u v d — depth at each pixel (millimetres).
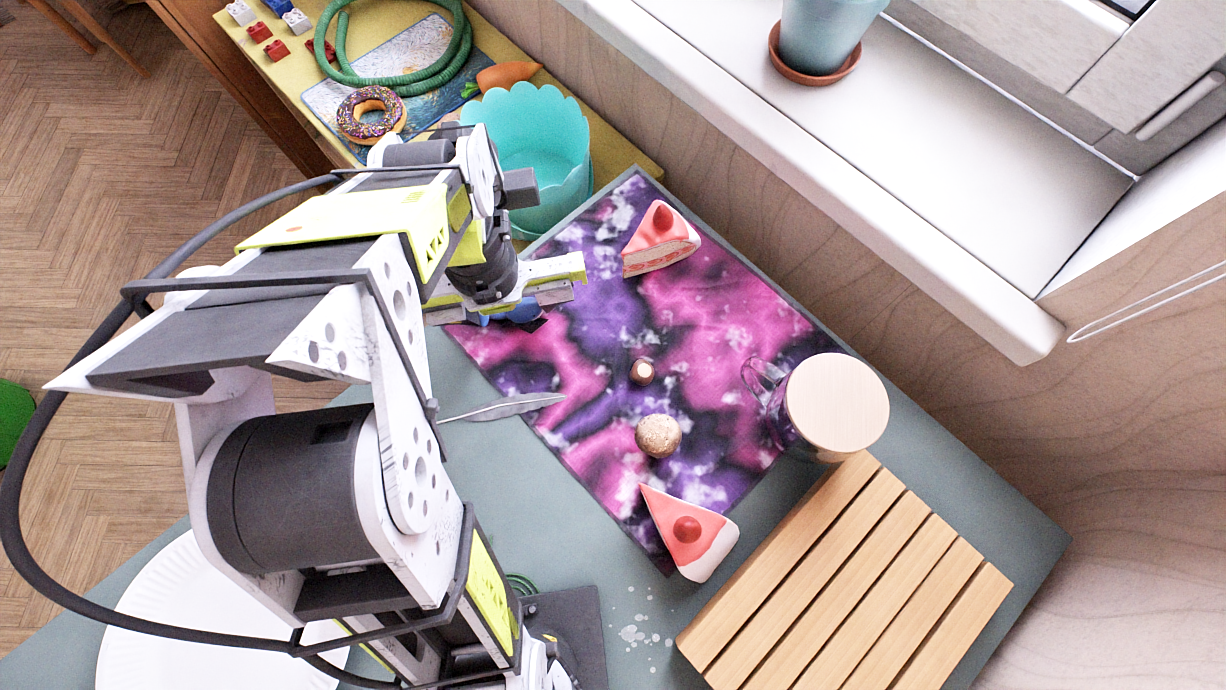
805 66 576
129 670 483
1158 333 435
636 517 540
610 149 838
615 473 555
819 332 611
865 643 466
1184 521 471
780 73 595
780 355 601
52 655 496
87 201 1567
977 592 481
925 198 540
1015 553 530
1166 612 416
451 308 540
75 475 1292
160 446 1317
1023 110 580
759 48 611
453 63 874
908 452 564
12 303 1451
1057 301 485
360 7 945
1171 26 439
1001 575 486
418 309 216
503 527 537
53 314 1440
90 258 1501
